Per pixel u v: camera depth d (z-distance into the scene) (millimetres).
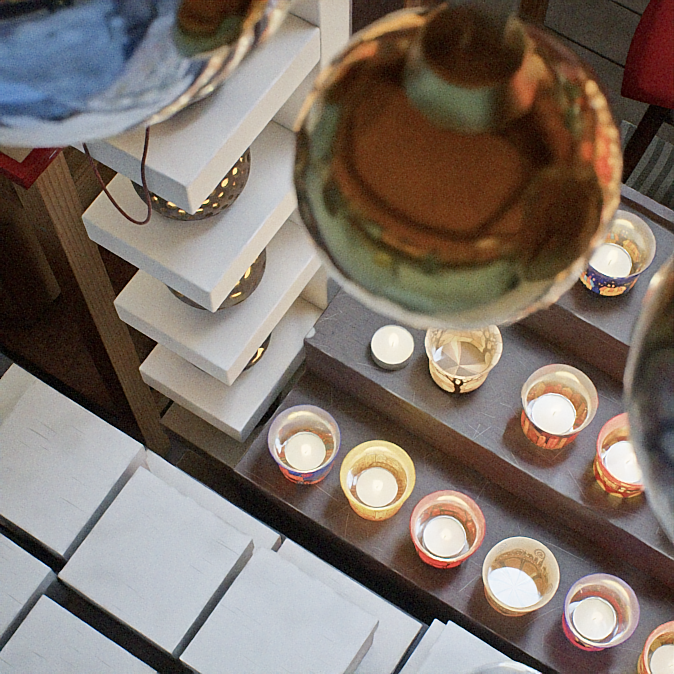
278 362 1245
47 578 1028
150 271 978
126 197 973
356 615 1007
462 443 1154
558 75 175
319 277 1207
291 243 1127
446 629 1002
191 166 808
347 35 904
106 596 1014
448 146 170
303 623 1005
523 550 1127
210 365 1091
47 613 1009
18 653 996
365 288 186
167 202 913
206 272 947
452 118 169
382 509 1124
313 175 182
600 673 1119
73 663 993
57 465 1059
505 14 157
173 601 1012
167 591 1016
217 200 919
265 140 993
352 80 178
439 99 167
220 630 1003
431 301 182
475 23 160
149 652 1099
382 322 1177
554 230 175
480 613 1143
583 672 1120
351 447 1207
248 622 1005
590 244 183
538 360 1161
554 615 1141
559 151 172
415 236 174
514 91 167
